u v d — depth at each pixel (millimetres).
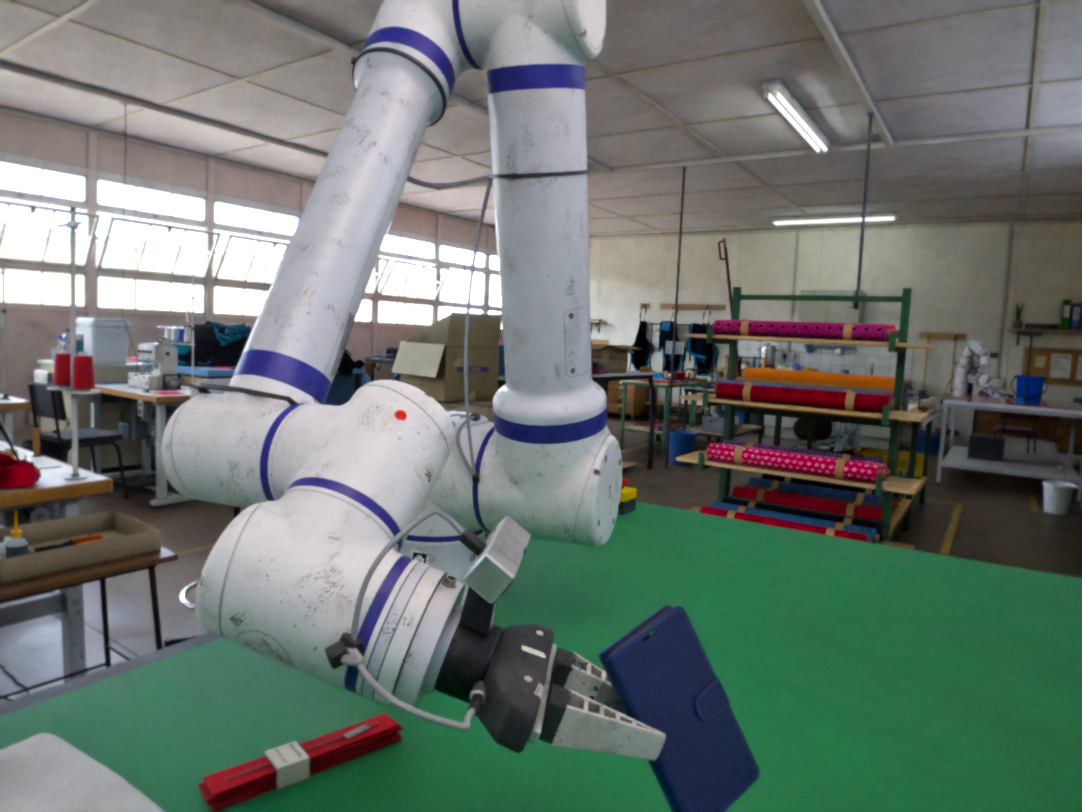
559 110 789
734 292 4205
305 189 8267
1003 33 3616
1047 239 8319
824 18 3520
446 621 466
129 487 5066
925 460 5780
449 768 652
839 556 1390
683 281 11026
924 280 9115
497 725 438
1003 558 4281
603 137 5999
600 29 806
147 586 3197
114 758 633
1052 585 1253
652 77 4586
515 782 636
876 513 4025
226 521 4333
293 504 502
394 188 733
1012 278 8551
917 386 9229
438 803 601
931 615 1089
